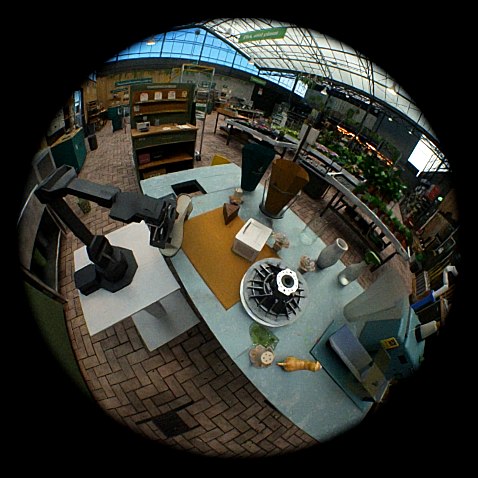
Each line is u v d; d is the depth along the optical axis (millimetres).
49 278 740
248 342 456
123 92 4996
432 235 2488
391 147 4945
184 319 1188
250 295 521
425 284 1766
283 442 507
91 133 3657
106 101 4699
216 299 532
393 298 1865
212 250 661
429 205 3573
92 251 350
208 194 897
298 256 752
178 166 2197
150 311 914
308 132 2544
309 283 663
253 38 1197
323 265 704
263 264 620
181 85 1376
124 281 479
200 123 5713
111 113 5353
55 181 167
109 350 796
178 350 1012
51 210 911
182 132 1690
